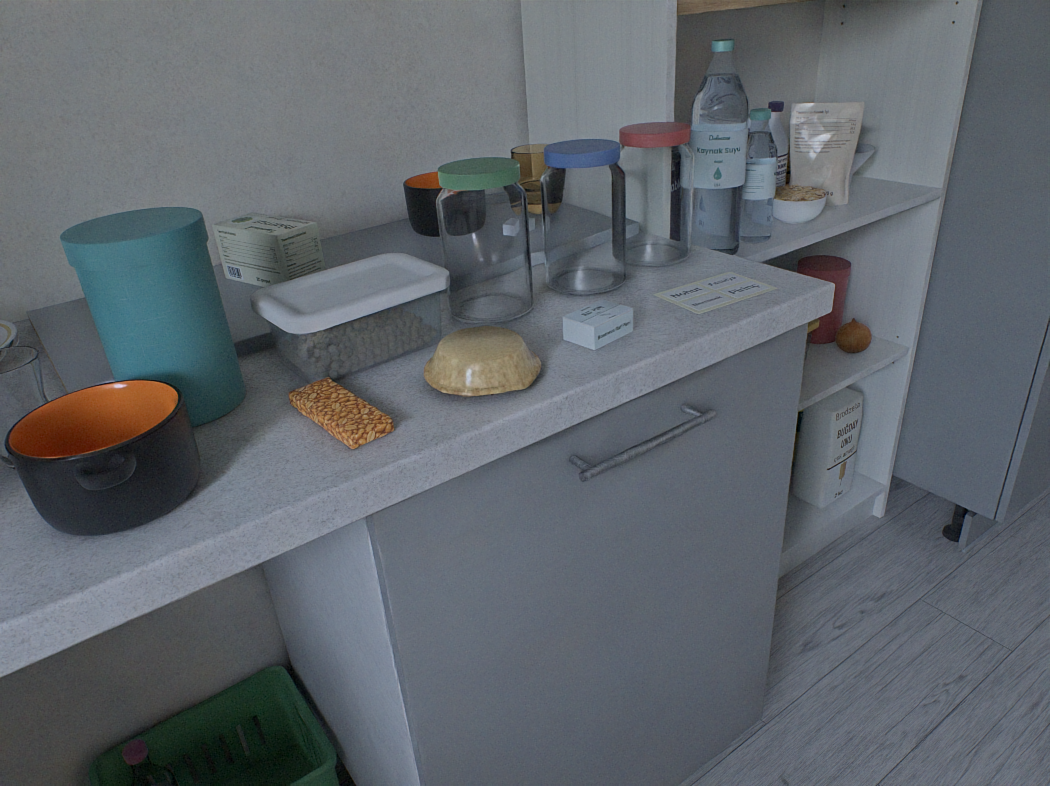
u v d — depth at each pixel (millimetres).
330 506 592
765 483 1024
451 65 1194
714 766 1349
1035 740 1352
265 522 563
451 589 744
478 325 857
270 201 1104
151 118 980
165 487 559
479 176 783
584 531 834
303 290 781
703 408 883
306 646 1179
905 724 1397
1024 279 1483
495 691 840
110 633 1191
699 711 1143
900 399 1763
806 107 1423
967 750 1343
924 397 1736
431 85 1186
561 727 941
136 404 621
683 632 1034
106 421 621
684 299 883
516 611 813
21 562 534
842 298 1702
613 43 1069
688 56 1436
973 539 1793
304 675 1300
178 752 1291
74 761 1231
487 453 669
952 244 1574
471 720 833
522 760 917
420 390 726
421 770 818
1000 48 1390
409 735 813
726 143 1150
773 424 984
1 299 953
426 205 1082
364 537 694
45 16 882
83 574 518
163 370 658
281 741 1420
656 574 946
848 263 1692
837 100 1652
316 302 747
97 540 551
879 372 1785
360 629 832
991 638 1559
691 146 1185
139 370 657
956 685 1464
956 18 1412
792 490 1854
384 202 1208
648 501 883
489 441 665
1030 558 1756
